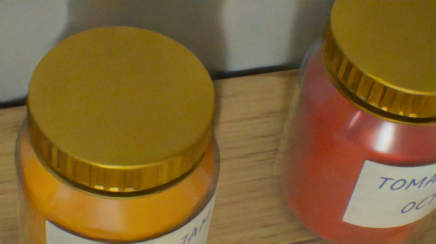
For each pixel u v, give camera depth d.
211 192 0.462
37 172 0.365
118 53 0.366
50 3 0.444
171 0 0.463
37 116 0.344
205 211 0.377
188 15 0.474
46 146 0.344
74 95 0.351
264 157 0.478
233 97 0.499
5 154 0.462
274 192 0.466
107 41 0.369
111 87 0.355
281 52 0.513
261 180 0.469
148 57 0.366
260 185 0.467
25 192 0.376
